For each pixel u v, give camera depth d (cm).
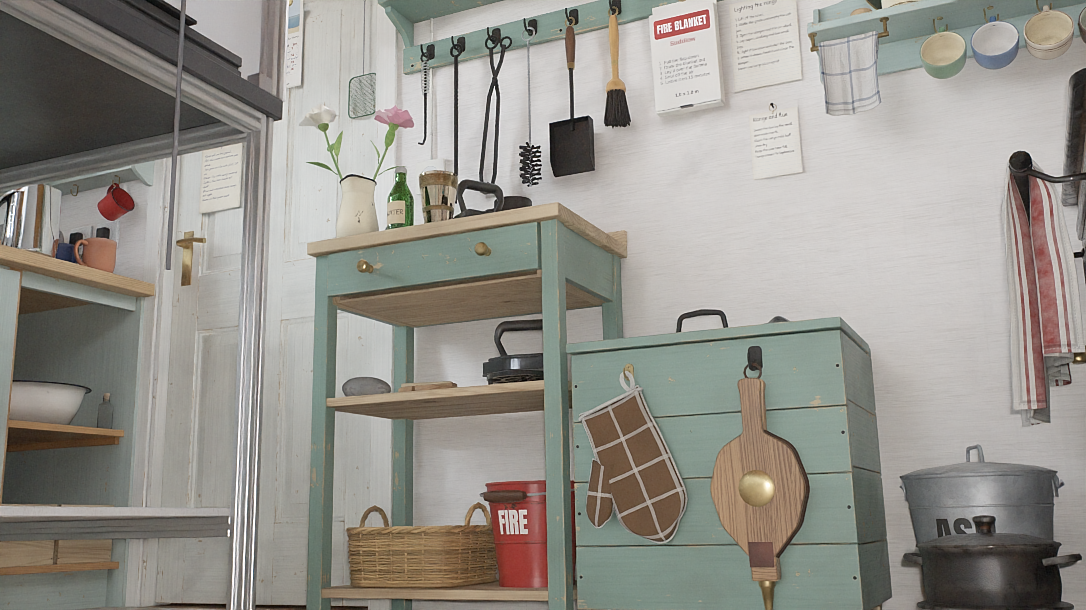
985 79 204.8
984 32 197.5
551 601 185.4
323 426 214.0
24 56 146.3
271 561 261.9
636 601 177.4
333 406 214.6
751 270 218.2
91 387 292.5
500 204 221.5
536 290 212.3
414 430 246.8
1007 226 147.7
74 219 312.1
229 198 290.1
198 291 289.7
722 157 225.6
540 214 199.0
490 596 191.1
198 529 158.1
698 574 173.7
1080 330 143.1
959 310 199.0
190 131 173.4
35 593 256.7
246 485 155.1
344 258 218.6
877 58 201.3
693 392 179.9
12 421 253.0
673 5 233.0
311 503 211.7
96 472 285.6
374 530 208.0
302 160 282.3
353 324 264.4
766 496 166.1
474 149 254.2
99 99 161.4
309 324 272.2
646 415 180.3
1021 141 199.8
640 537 179.2
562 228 201.3
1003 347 194.4
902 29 207.0
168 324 291.4
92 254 277.4
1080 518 183.8
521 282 205.0
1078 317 143.5
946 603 139.5
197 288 289.9
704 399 178.8
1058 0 196.6
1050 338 144.4
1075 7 198.6
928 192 205.5
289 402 269.9
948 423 196.1
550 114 246.7
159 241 293.6
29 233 262.4
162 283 291.3
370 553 207.6
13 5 126.0
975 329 197.1
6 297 251.6
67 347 299.7
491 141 252.5
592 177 238.7
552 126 239.9
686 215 226.8
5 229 263.3
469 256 205.3
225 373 280.2
